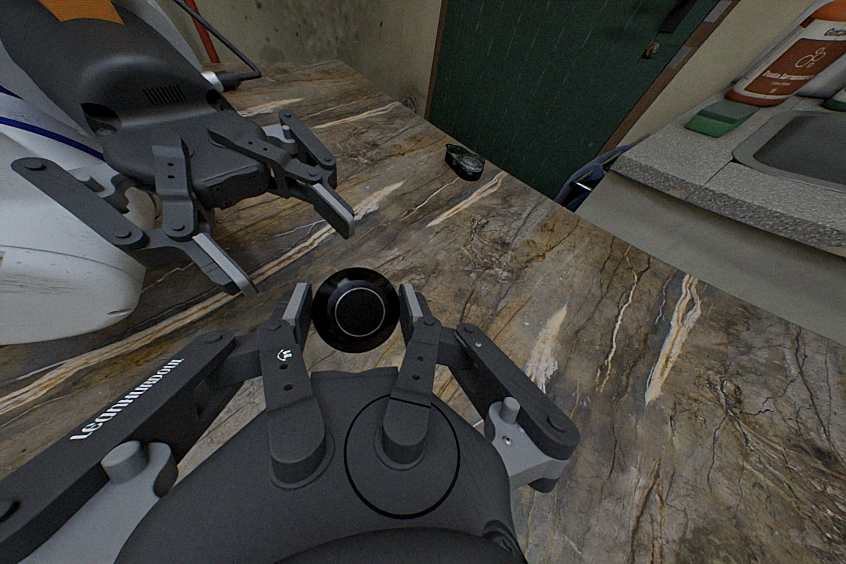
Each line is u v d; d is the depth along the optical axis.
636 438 0.348
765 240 0.537
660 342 0.438
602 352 0.412
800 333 0.483
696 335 0.455
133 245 0.144
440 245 0.503
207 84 0.186
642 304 0.480
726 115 0.640
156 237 0.152
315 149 0.200
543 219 0.593
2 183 0.190
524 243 0.538
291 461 0.062
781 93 0.745
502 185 0.653
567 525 0.289
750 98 0.762
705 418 0.377
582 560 0.278
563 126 1.155
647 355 0.420
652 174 0.567
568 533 0.286
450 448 0.076
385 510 0.063
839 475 0.365
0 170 0.190
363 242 0.480
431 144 0.724
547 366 0.386
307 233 0.474
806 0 0.777
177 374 0.089
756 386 0.416
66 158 0.230
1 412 0.293
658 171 0.560
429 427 0.081
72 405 0.298
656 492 0.320
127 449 0.071
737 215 0.525
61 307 0.208
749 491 0.338
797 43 0.711
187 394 0.088
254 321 0.366
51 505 0.064
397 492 0.066
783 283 0.551
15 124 0.228
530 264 0.504
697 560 0.296
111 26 0.167
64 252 0.193
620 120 1.032
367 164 0.628
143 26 0.182
